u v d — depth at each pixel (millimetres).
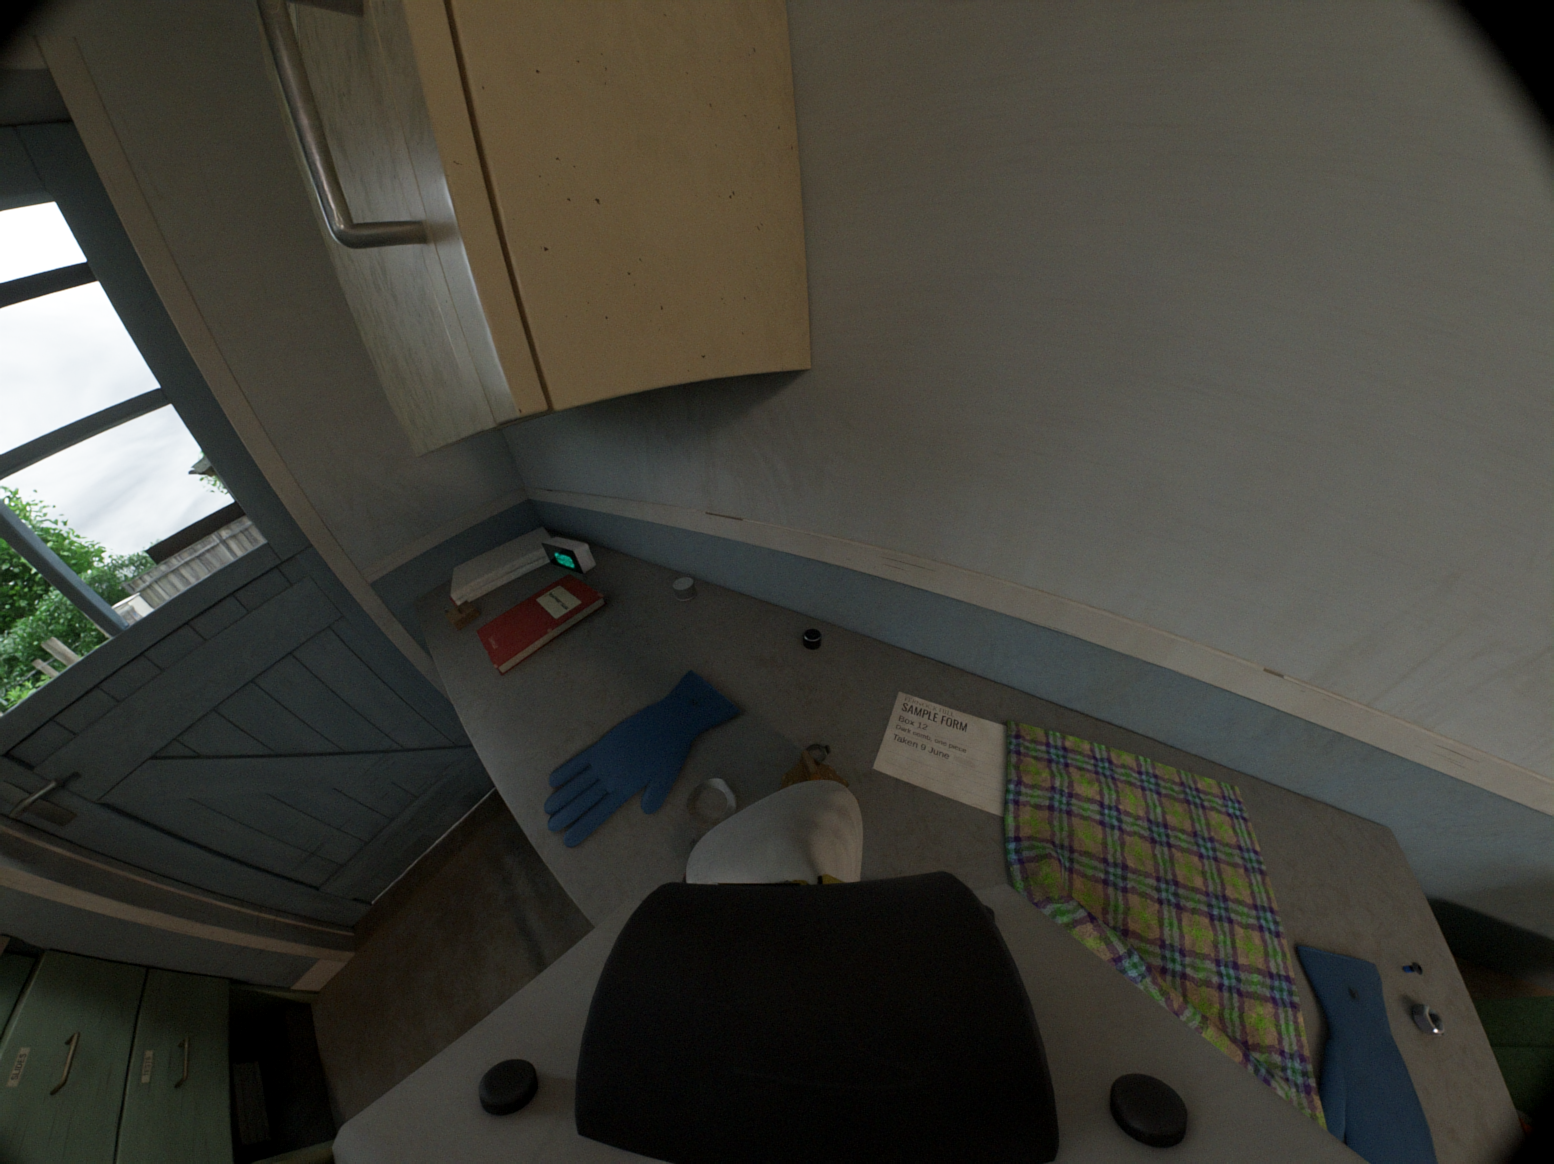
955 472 264
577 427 549
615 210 102
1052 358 170
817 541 397
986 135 103
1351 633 94
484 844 967
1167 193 72
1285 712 147
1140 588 208
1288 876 111
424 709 864
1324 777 128
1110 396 159
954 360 211
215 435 294
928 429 257
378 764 742
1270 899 107
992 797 256
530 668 457
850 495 342
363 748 710
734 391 342
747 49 90
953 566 314
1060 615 265
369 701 714
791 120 139
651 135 92
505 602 618
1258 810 159
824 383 284
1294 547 112
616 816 285
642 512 575
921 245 171
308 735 574
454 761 967
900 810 265
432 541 696
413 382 188
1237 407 107
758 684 399
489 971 647
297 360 339
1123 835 194
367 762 712
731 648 451
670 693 395
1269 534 122
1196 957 108
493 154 60
